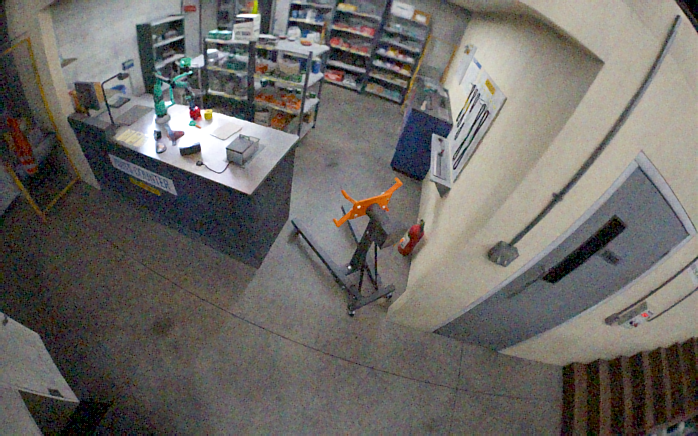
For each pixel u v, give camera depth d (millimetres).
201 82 3105
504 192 980
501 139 1393
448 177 2216
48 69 964
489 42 2031
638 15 228
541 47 1007
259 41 2341
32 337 687
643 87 369
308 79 2577
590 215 821
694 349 825
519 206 943
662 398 891
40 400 434
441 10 3414
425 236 2397
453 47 3886
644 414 946
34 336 715
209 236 2016
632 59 345
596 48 403
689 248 578
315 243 2274
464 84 2667
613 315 1185
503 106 1459
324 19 4127
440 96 3184
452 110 2957
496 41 1821
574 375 1814
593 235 888
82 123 1386
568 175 754
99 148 1599
